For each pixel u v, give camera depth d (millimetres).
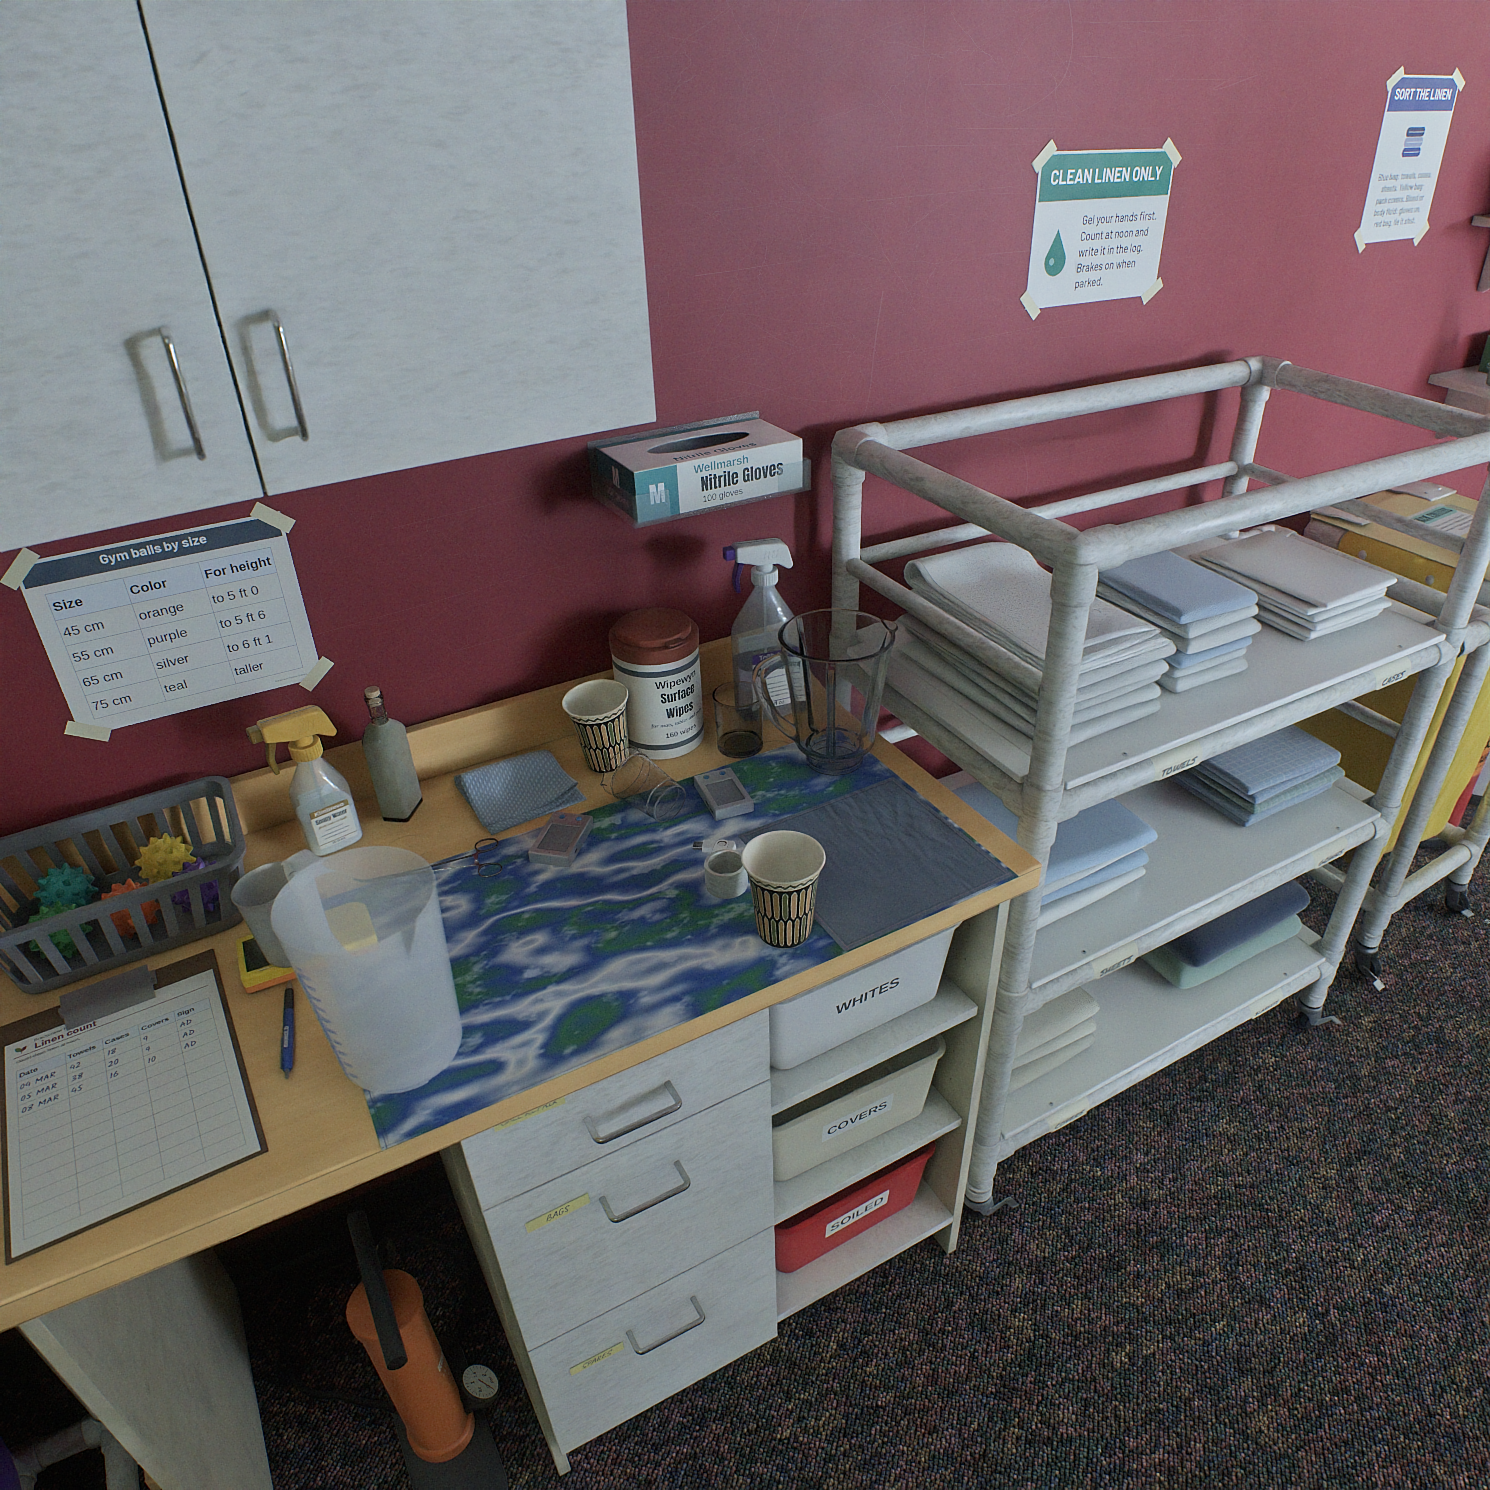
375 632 1337
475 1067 1021
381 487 1254
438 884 1256
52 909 1136
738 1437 1544
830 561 1649
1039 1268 1757
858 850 1287
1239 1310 1677
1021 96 1421
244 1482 1350
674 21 1161
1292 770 1792
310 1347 1668
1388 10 1671
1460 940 2372
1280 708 1487
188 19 712
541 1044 1044
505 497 1338
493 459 1307
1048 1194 1876
